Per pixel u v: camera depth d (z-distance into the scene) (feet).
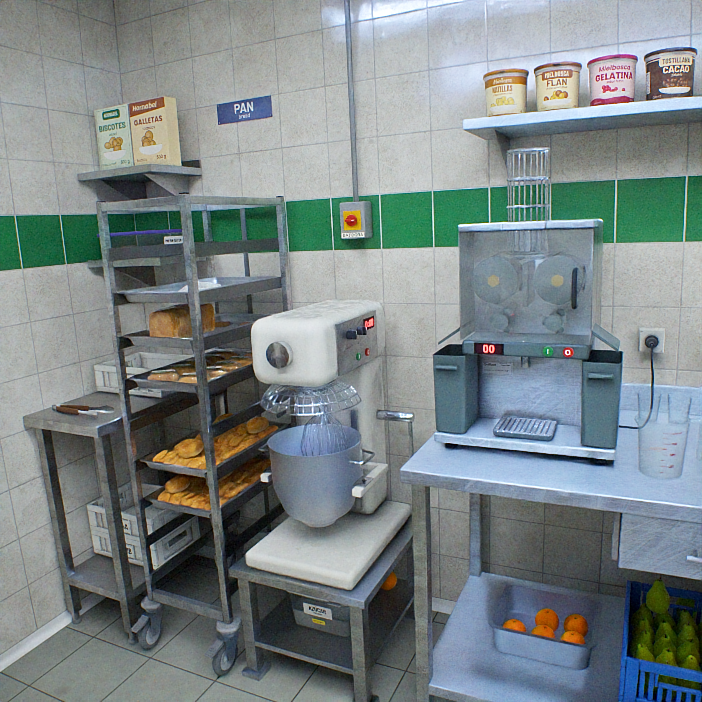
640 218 6.065
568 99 5.533
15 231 7.160
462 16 6.385
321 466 6.112
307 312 6.260
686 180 5.817
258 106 7.628
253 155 7.822
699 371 6.115
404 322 7.404
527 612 6.621
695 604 6.036
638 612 6.102
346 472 6.262
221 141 7.985
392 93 6.885
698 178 5.769
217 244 6.561
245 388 8.649
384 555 6.735
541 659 5.867
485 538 7.531
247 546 9.265
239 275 8.297
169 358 8.712
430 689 5.681
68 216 7.840
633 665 5.145
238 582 6.671
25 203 7.260
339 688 6.641
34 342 7.475
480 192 6.697
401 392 7.614
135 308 9.000
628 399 6.408
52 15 7.412
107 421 6.960
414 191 7.015
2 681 6.871
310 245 7.737
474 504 7.239
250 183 7.927
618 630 6.262
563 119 5.345
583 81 6.024
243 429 8.008
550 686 5.551
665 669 5.030
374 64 6.902
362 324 6.480
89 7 7.915
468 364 5.491
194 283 6.129
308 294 7.896
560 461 5.191
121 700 6.558
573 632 5.928
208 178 8.191
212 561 9.419
